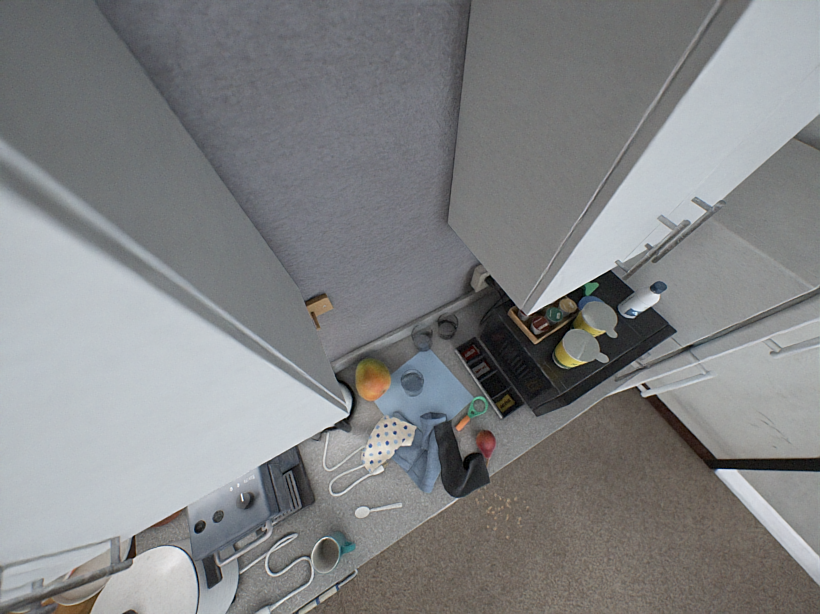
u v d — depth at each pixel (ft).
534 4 1.038
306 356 1.284
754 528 5.134
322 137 1.411
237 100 1.142
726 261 2.456
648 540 5.080
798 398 3.919
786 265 2.175
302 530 2.883
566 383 2.677
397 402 3.464
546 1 0.998
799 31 0.826
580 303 3.048
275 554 2.796
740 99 0.984
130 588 2.175
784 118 1.394
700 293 2.740
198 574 2.285
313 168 1.509
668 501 5.351
